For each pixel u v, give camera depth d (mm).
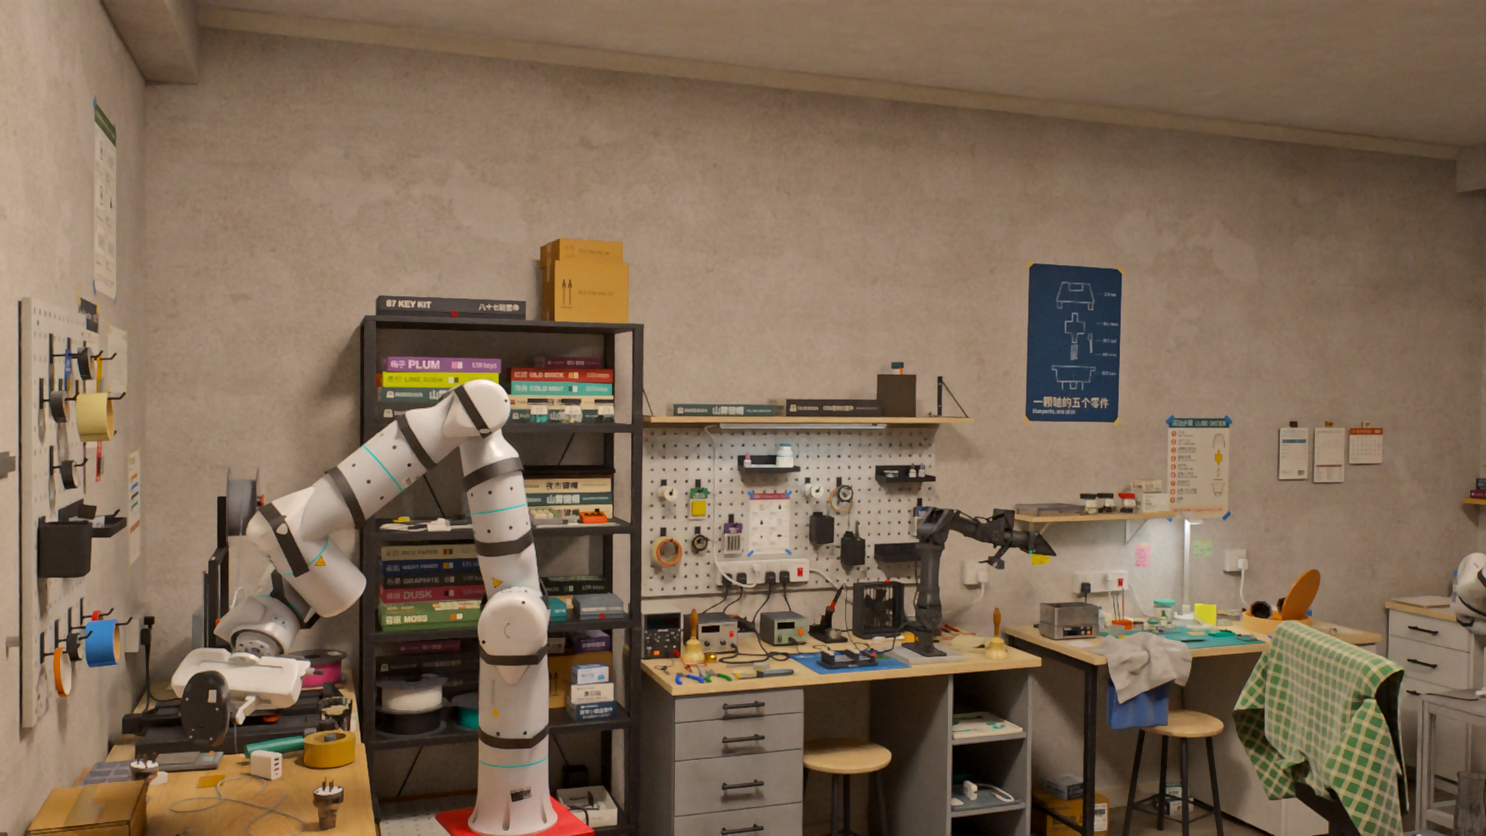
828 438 4125
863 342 4185
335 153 3570
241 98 3478
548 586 3646
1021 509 4424
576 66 3813
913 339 4252
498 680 2083
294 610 2017
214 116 3454
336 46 3564
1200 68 3935
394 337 3642
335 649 3606
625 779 3901
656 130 3908
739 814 3440
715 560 3961
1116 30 3540
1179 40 3632
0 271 1854
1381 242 4995
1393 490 5052
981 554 4370
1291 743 2890
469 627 3358
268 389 3523
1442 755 4784
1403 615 4957
